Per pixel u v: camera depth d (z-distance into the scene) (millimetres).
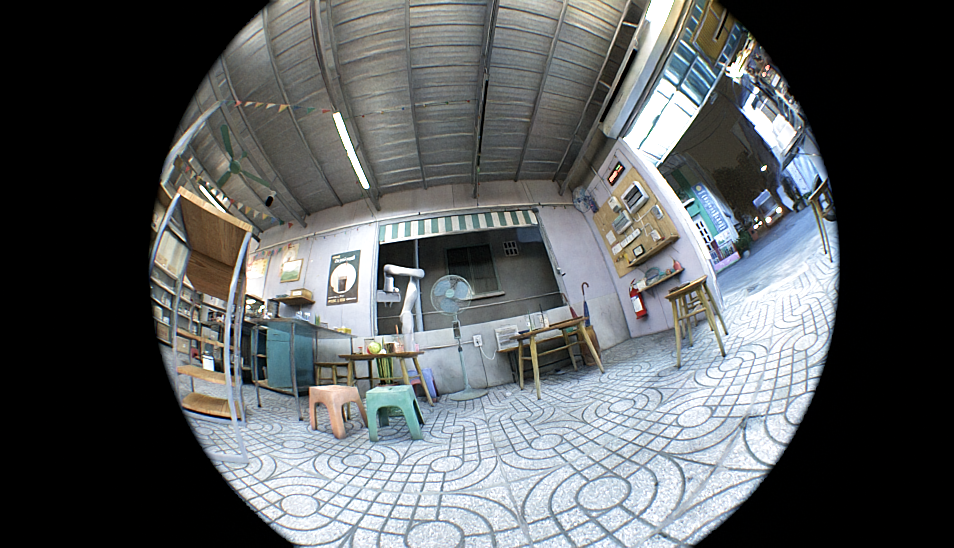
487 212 2898
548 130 2426
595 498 191
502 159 2825
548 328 1367
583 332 1433
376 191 2721
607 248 2691
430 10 713
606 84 1519
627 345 1921
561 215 3065
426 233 2619
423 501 252
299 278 2022
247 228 385
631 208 2011
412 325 1423
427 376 1586
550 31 1064
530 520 175
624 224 2192
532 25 1004
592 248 2866
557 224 2967
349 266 2240
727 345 499
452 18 855
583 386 1130
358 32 660
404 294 3084
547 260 3711
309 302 1890
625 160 2000
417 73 1355
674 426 302
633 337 2256
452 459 513
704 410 266
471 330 2144
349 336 1616
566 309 2388
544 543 96
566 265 2666
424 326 2914
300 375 1292
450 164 2676
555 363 2079
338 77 967
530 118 2208
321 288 2041
